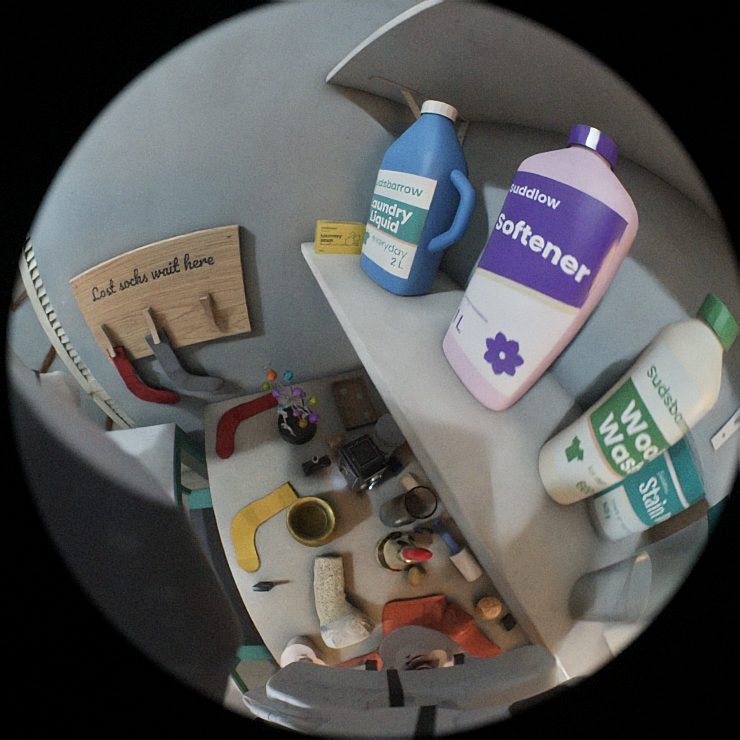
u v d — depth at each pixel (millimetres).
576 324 118
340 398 724
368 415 701
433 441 165
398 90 180
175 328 365
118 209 137
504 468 157
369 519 485
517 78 66
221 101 121
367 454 465
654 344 71
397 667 69
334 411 690
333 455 590
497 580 98
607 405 105
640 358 85
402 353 228
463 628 238
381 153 327
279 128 215
